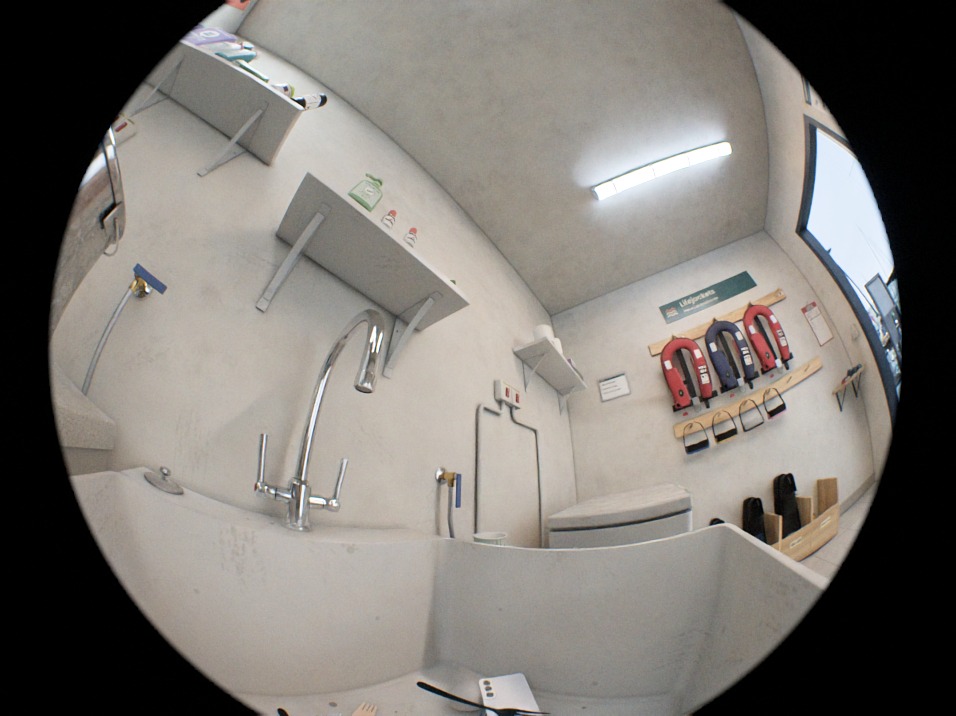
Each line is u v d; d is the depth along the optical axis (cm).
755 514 48.6
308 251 46.1
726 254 126.9
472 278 116.7
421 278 55.4
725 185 86.4
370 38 41.9
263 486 22.0
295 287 43.5
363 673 9.5
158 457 11.4
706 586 9.7
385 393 56.1
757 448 71.2
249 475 24.9
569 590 21.2
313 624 12.2
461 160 113.3
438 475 58.9
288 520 22.5
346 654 11.1
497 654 17.5
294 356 39.9
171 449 14.2
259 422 30.1
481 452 74.7
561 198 130.9
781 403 66.8
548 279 191.5
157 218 13.3
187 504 9.9
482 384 92.5
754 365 91.3
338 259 49.1
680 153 83.2
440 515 54.4
